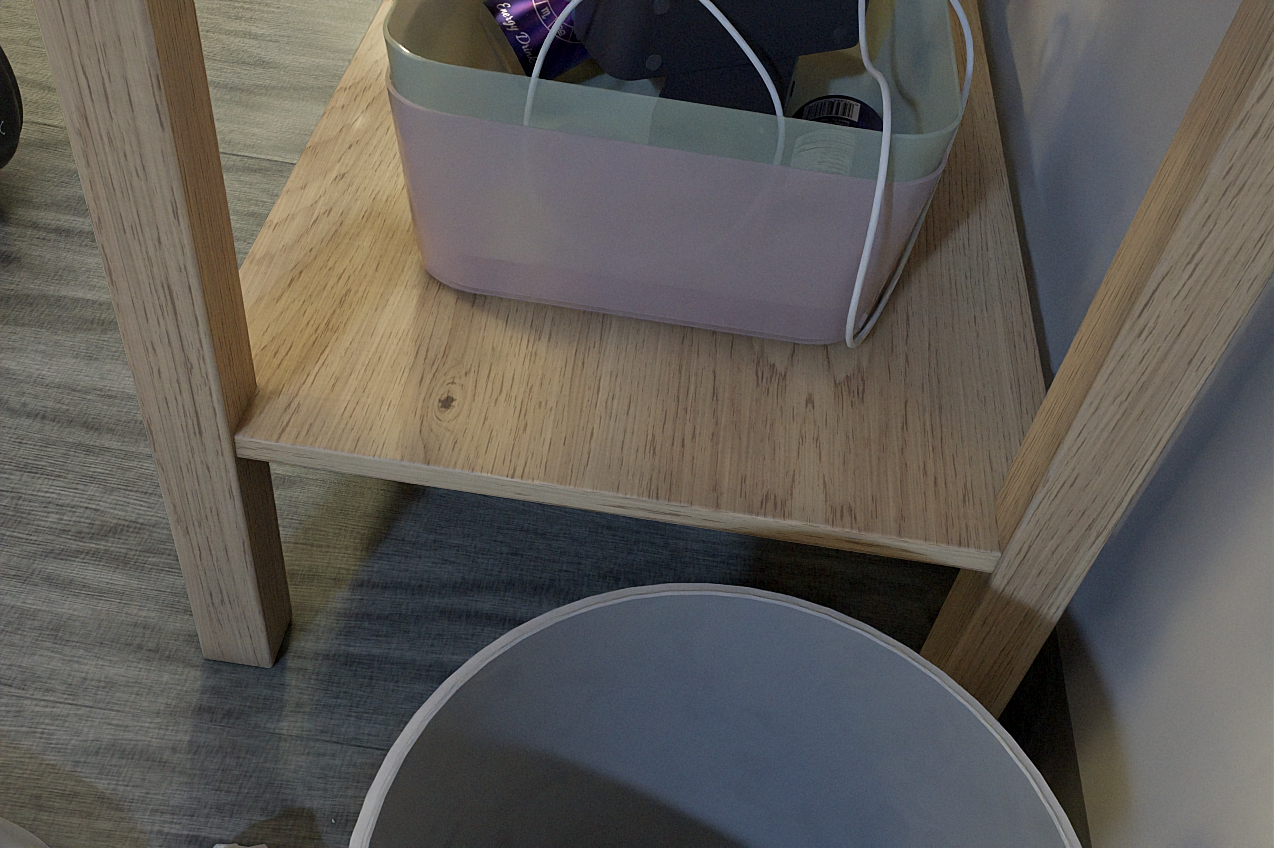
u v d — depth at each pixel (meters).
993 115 0.884
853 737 0.491
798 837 0.547
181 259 0.514
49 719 0.700
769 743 0.518
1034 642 0.638
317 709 0.722
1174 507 0.573
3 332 0.905
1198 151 0.447
